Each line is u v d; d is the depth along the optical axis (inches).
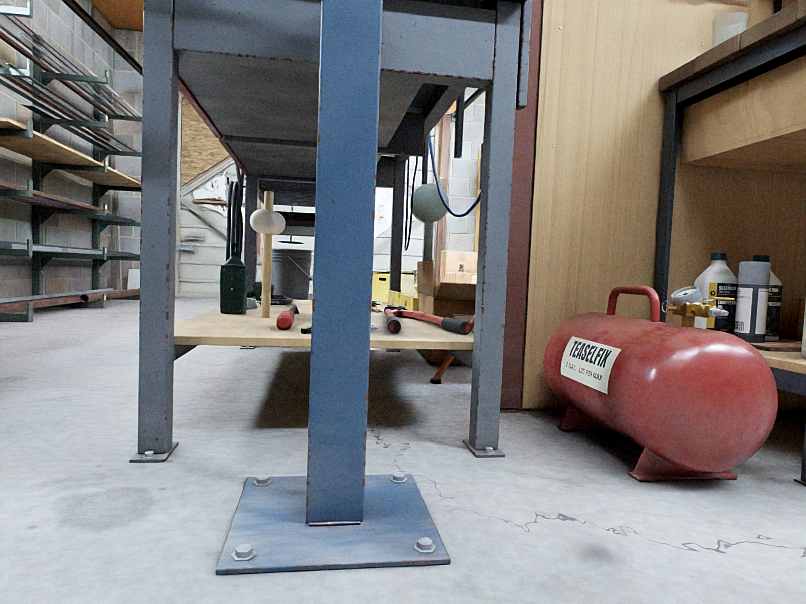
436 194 102.39
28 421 46.19
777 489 37.61
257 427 47.14
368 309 28.71
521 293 55.40
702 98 56.14
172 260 39.11
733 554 28.27
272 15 38.23
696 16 56.32
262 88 46.37
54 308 150.41
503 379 55.67
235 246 60.63
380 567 25.62
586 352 44.52
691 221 57.67
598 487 36.66
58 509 30.24
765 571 26.71
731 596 24.45
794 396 61.00
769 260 59.43
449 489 35.29
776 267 59.62
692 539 29.75
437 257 230.69
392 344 43.07
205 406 53.39
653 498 35.17
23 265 148.77
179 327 45.67
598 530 30.36
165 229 37.99
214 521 29.58
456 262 197.66
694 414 34.38
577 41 54.48
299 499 32.10
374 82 28.03
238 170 90.45
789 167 55.08
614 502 34.28
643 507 33.70
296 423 48.83
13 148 133.82
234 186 89.64
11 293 143.39
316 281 28.19
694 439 34.66
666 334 38.02
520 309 55.49
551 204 55.11
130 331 107.91
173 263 39.40
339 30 27.59
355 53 27.79
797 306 60.34
